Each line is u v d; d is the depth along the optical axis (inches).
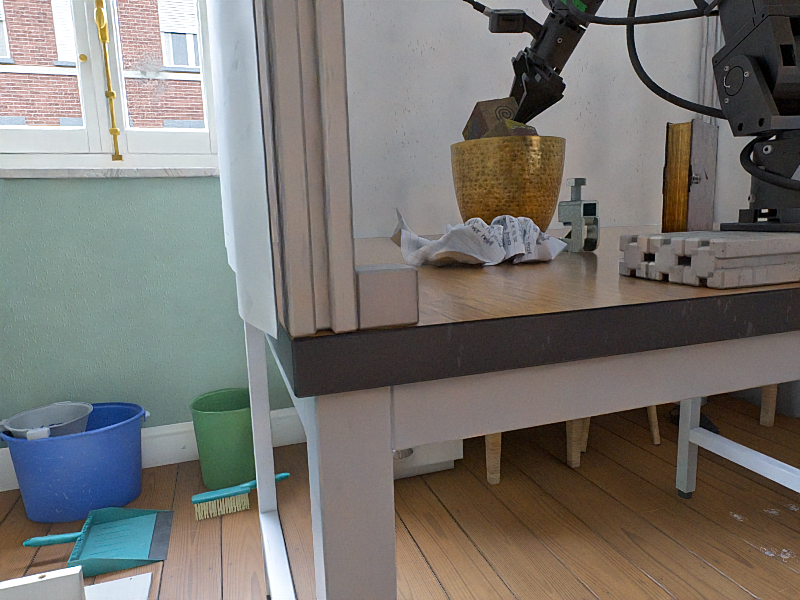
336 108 8.77
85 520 61.10
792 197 14.57
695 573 49.10
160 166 74.36
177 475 71.25
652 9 53.40
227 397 72.92
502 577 49.39
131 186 68.68
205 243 72.48
